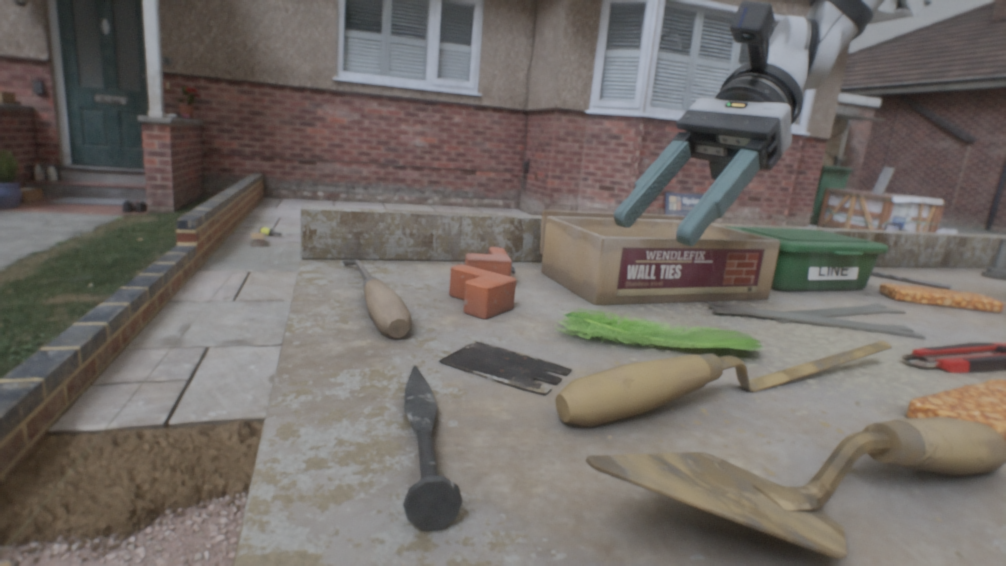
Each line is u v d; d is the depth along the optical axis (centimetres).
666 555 20.6
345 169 656.0
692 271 56.1
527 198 704.0
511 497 23.3
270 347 215.6
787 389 36.9
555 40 616.8
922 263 91.8
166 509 129.5
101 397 167.3
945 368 42.6
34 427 143.3
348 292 50.3
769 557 21.0
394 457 25.4
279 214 529.0
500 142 704.8
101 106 575.6
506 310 48.5
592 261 53.2
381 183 672.9
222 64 588.4
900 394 37.6
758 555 21.0
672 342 43.2
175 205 502.7
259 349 212.9
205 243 337.7
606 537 21.3
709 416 32.1
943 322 57.8
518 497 23.3
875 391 37.8
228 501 134.0
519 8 668.6
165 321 233.0
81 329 181.8
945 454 25.1
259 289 288.6
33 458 137.0
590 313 50.3
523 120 706.8
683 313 52.9
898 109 1294.1
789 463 27.7
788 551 21.4
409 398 30.0
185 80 583.4
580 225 64.6
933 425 25.8
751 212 680.6
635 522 22.3
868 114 1173.9
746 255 58.2
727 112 44.3
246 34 588.3
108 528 121.0
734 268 58.0
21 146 532.6
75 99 567.4
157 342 210.8
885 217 766.7
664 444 28.6
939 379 41.1
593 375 30.1
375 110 649.3
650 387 29.8
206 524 126.6
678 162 45.2
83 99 569.5
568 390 29.2
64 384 159.0
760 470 26.9
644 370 30.4
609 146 626.3
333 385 32.0
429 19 646.4
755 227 74.7
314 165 644.3
